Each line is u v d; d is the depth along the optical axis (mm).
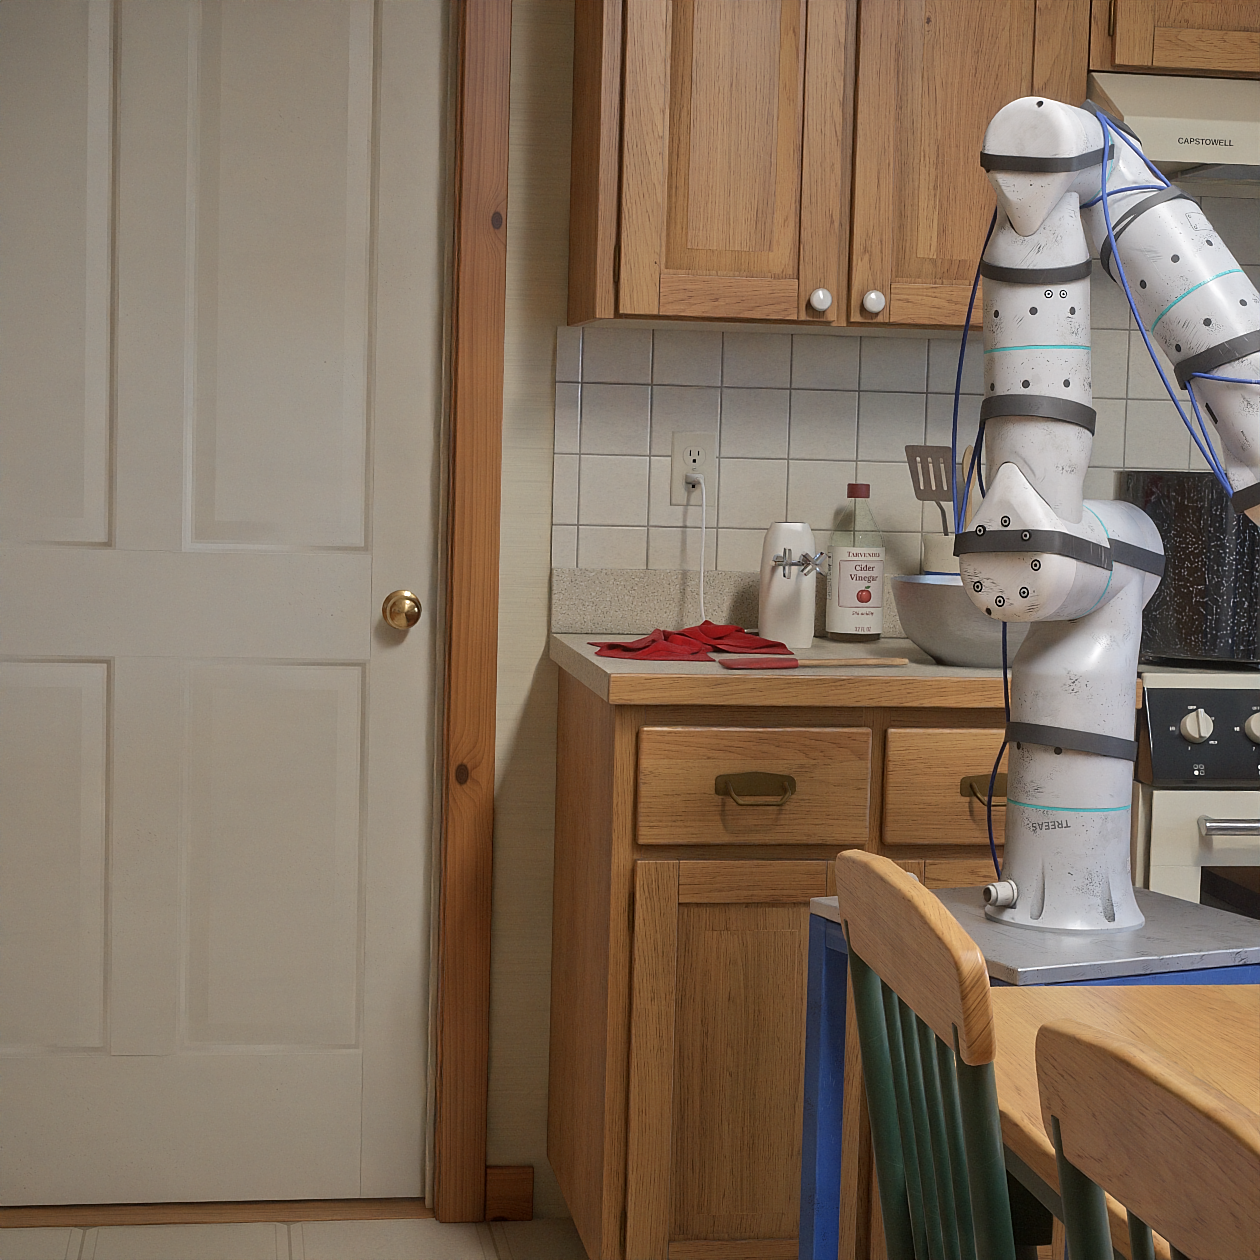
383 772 3862
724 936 3247
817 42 3454
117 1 3712
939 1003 1632
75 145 3719
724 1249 3280
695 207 3447
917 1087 1795
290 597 3818
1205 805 3281
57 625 3767
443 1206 3829
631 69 3417
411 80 3784
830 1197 2603
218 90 3745
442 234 3810
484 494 3752
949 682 3244
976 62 3493
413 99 3787
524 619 3791
